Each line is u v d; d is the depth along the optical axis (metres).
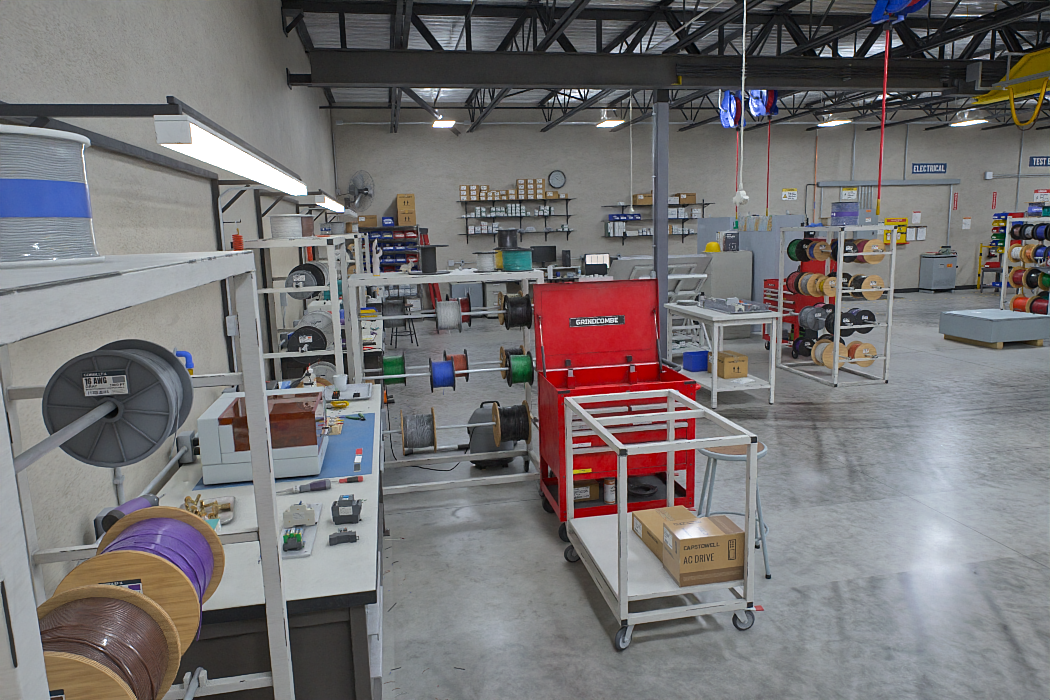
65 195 0.970
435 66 7.379
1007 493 4.554
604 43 9.576
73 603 1.118
